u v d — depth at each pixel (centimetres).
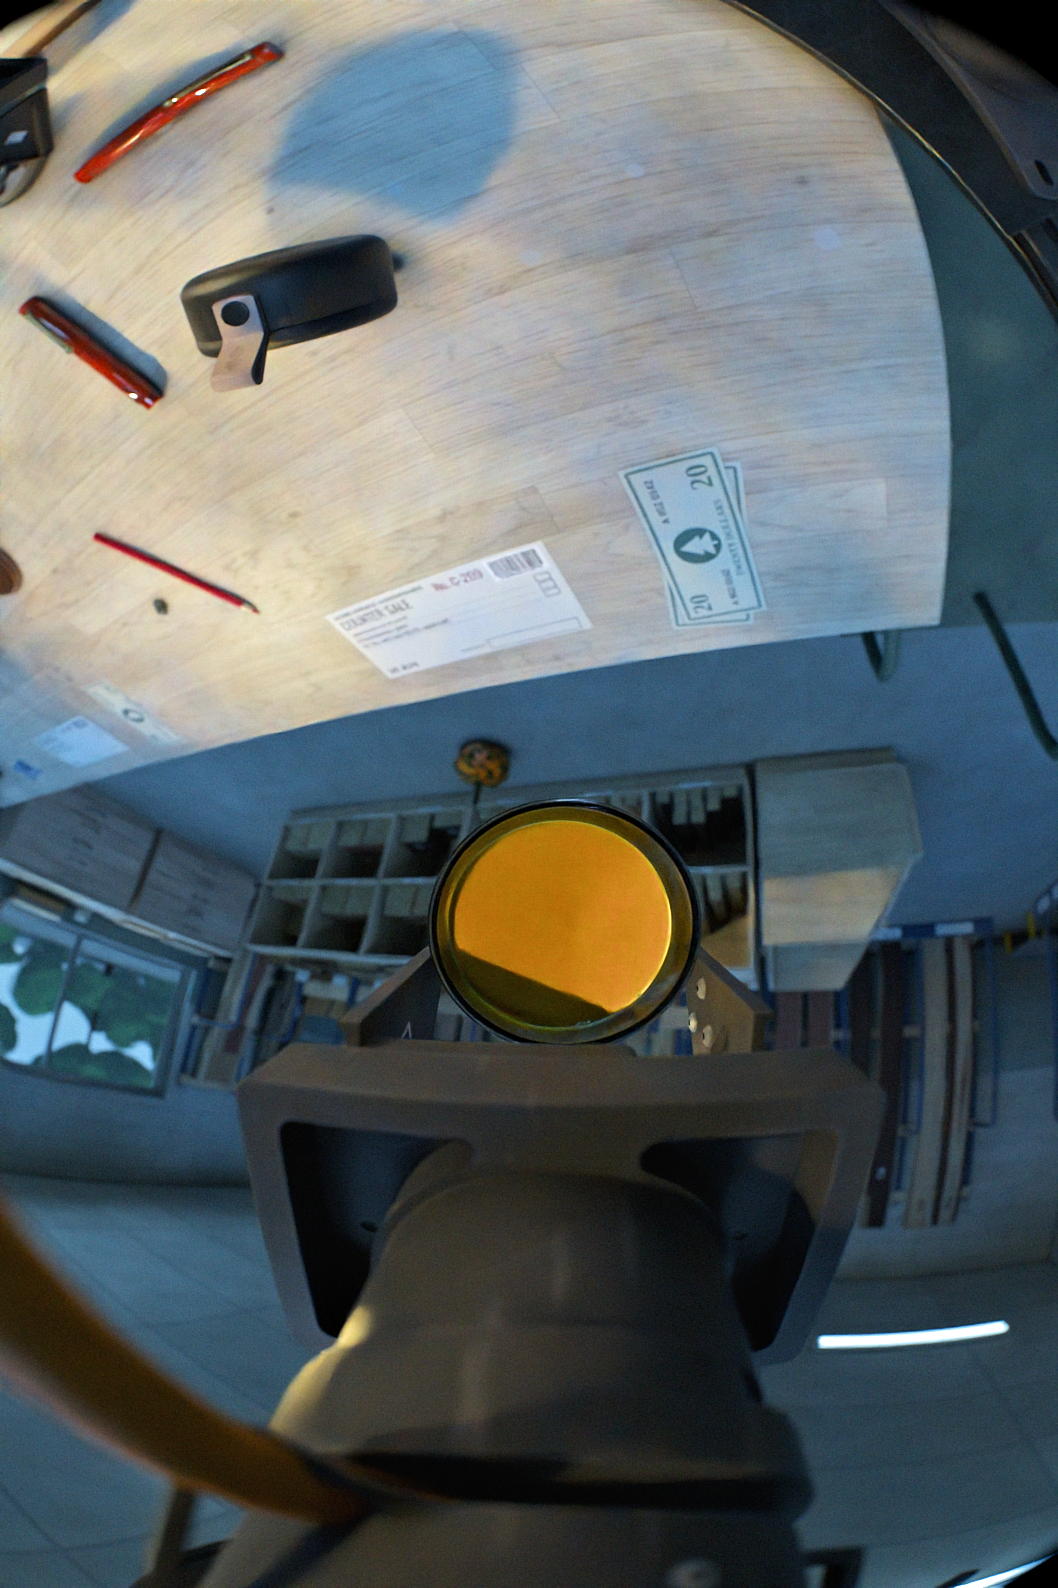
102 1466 60.1
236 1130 469.6
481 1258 5.6
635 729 209.6
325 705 63.2
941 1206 283.1
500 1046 10.8
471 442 32.3
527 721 215.6
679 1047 410.1
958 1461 52.8
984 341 46.9
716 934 228.7
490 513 37.6
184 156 12.6
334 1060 9.1
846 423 25.4
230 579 46.1
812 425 26.3
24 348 23.0
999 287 36.4
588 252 19.5
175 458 34.1
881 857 170.7
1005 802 203.4
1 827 310.1
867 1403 122.0
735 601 41.0
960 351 50.8
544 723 215.2
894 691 162.4
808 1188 7.6
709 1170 8.5
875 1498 52.6
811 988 241.1
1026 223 6.9
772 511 32.9
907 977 395.8
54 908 344.1
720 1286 5.5
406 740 240.1
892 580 35.2
